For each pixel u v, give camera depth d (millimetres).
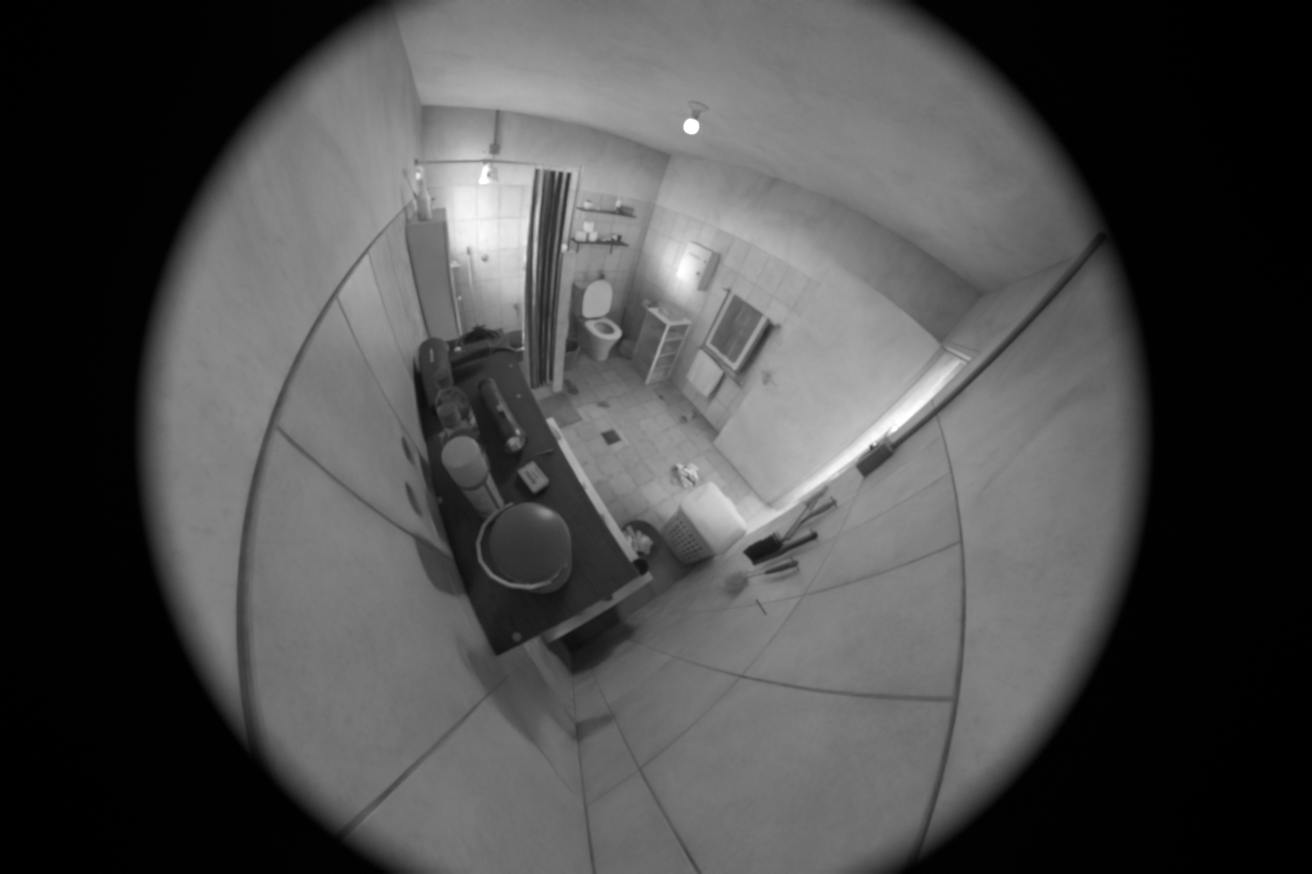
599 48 334
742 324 2060
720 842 62
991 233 307
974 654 75
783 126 556
